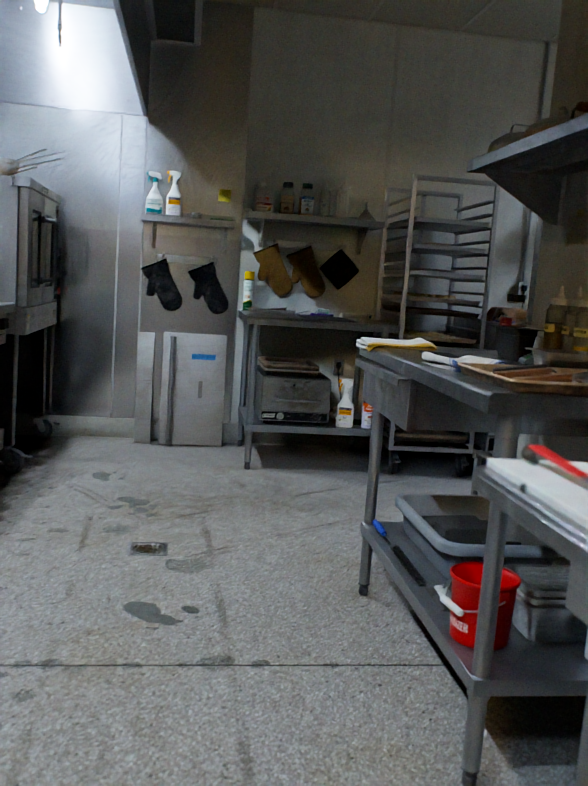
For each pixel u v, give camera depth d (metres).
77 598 2.610
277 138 4.990
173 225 4.983
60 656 2.215
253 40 4.880
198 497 3.897
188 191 4.964
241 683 2.138
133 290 5.010
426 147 5.128
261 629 2.477
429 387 2.148
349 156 5.069
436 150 5.140
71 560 2.944
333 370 5.226
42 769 1.714
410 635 2.510
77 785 1.670
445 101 5.100
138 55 3.851
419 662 2.332
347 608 2.685
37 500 3.659
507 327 2.356
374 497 2.748
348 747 1.877
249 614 2.581
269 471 4.530
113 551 3.068
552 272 2.647
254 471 4.504
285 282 5.058
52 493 3.788
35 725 1.876
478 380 1.772
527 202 2.601
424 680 2.226
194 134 4.916
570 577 1.198
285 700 2.067
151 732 1.881
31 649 2.244
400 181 5.139
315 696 2.098
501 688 1.711
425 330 5.215
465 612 1.828
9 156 4.788
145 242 4.975
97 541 3.168
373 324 4.454
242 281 5.097
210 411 5.077
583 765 1.192
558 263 2.608
